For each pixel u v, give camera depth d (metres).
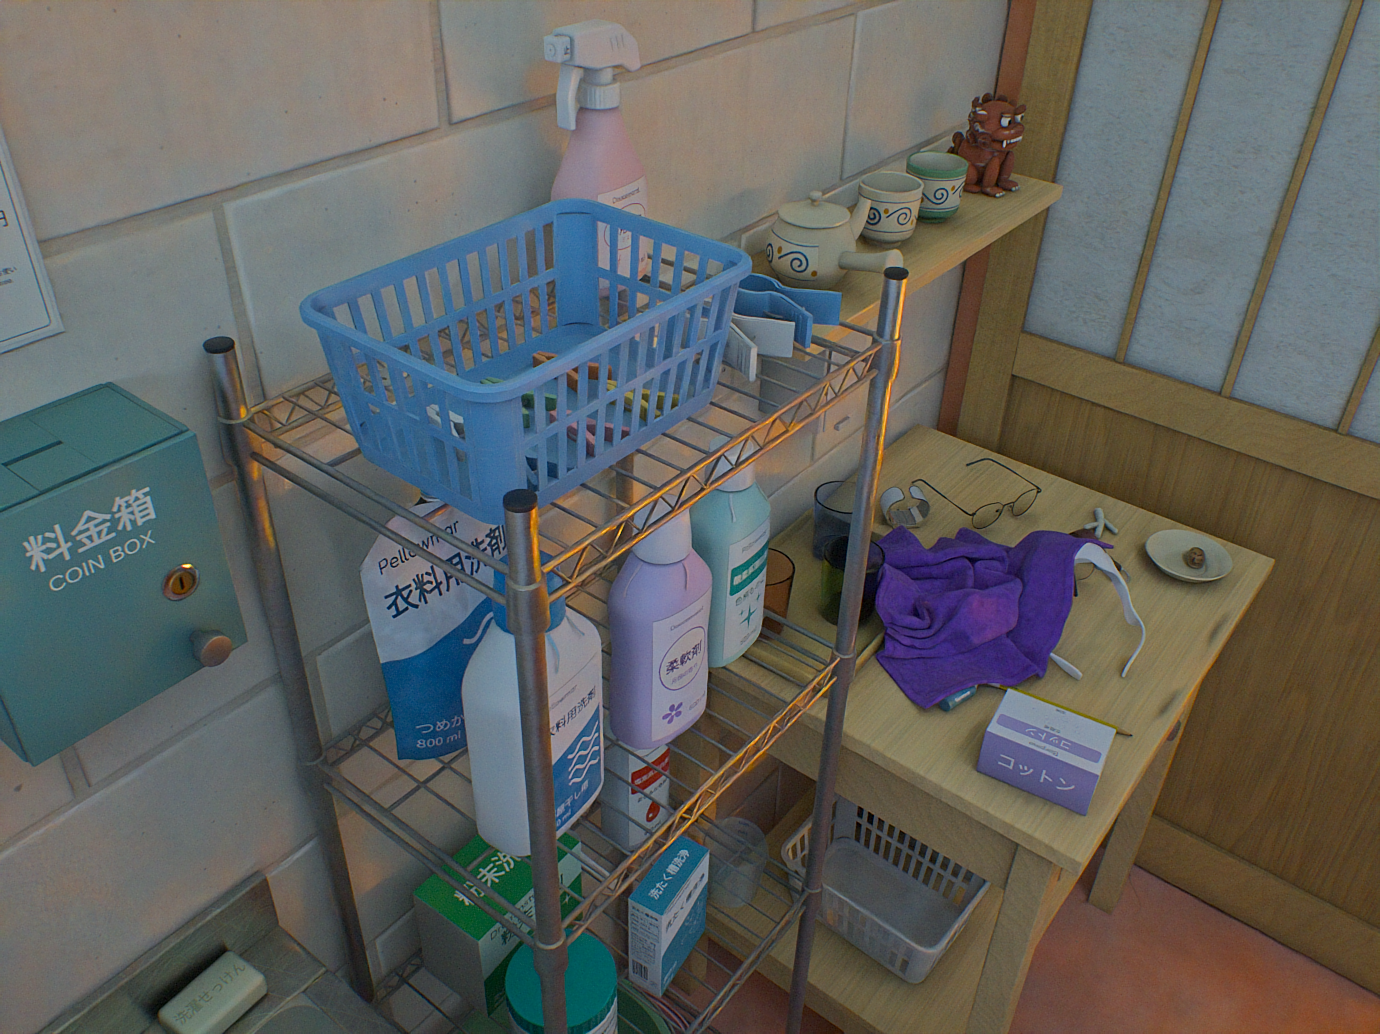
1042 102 1.582
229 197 0.781
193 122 0.738
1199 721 1.874
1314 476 1.578
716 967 1.892
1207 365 1.614
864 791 1.380
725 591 1.064
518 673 0.719
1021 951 1.316
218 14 0.725
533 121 0.968
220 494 0.861
